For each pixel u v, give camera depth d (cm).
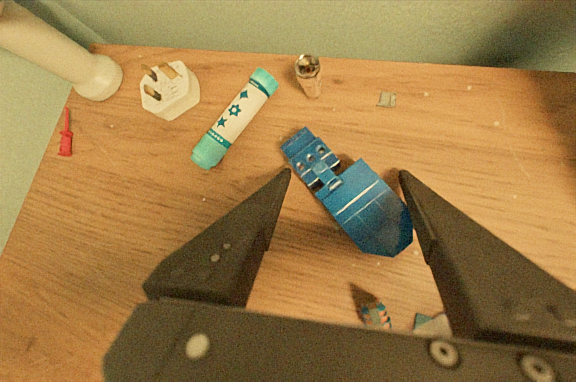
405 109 19.5
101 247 23.5
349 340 7.1
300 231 19.4
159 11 26.1
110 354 7.5
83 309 22.4
